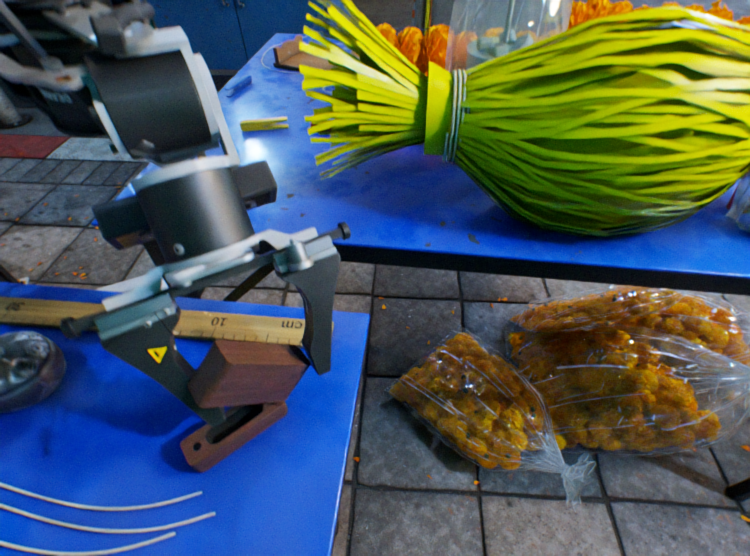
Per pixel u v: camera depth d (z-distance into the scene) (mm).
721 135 337
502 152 376
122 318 229
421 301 1351
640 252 429
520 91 351
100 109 200
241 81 714
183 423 301
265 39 1986
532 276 445
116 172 1895
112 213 272
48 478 275
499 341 1242
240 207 244
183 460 282
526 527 900
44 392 303
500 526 901
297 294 1374
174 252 227
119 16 193
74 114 257
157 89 207
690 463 996
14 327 362
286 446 289
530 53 346
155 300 235
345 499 940
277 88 724
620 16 324
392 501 937
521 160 375
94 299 384
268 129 616
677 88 311
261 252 468
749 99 320
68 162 1955
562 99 333
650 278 426
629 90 317
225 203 232
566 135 343
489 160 389
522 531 895
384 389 1133
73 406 310
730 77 322
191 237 224
